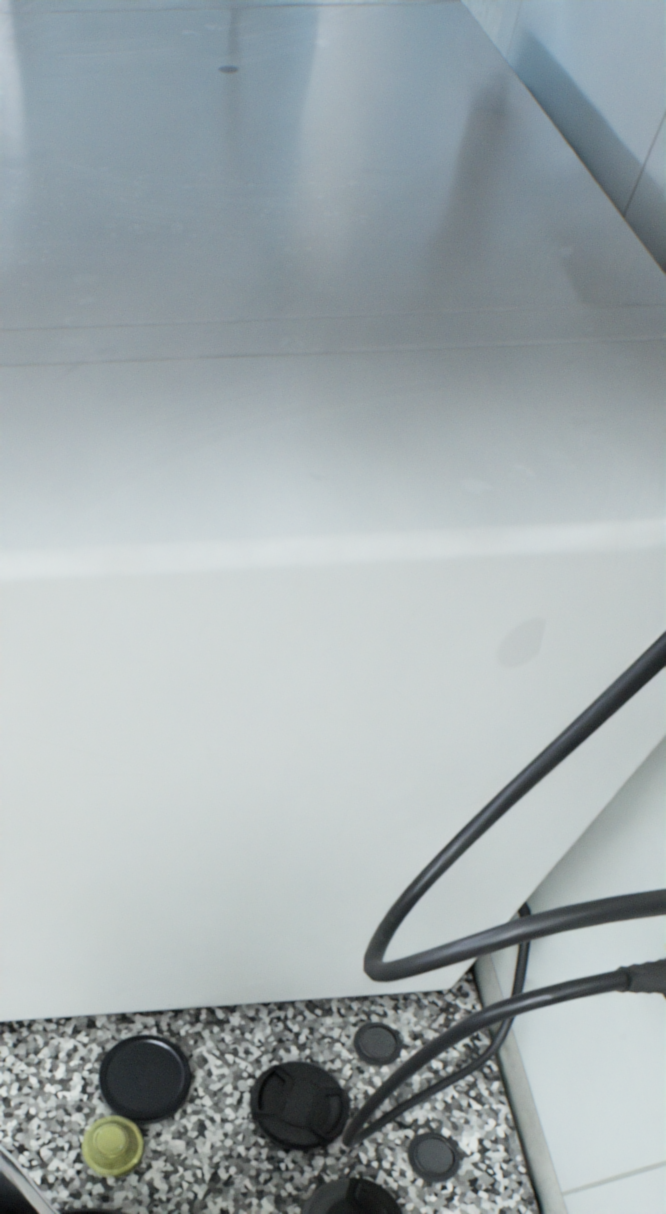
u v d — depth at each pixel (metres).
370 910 0.312
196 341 0.195
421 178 0.237
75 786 0.225
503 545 0.163
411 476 0.170
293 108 0.261
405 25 0.298
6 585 0.162
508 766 0.232
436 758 0.226
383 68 0.278
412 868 0.284
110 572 0.161
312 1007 0.416
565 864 0.341
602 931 0.317
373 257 0.215
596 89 0.281
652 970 0.175
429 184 0.235
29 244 0.218
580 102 0.291
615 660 0.196
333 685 0.196
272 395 0.184
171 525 0.162
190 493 0.167
